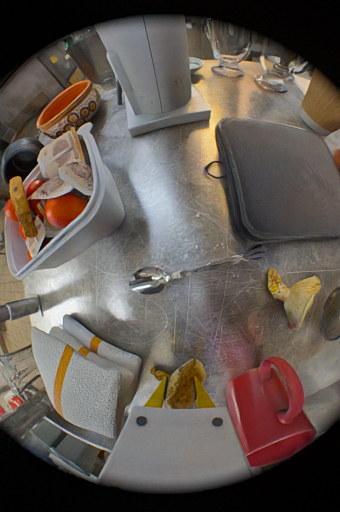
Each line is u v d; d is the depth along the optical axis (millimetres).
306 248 120
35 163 188
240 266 135
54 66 397
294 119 116
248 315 132
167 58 63
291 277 123
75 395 76
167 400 95
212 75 143
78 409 68
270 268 129
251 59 252
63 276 177
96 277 165
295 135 97
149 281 152
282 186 103
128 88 100
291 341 118
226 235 139
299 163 98
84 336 152
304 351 111
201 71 147
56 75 472
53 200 91
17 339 1487
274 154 104
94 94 140
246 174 111
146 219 155
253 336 129
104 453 603
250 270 133
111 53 52
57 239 99
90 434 104
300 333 116
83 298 169
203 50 398
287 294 106
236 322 134
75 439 440
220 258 140
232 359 132
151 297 152
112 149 169
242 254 132
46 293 186
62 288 177
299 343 115
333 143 101
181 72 83
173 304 147
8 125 657
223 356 134
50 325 184
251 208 110
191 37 365
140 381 152
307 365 107
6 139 798
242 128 111
